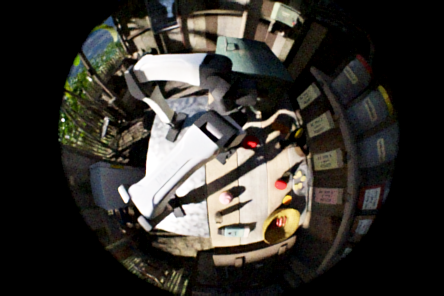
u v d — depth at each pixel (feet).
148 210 0.260
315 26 0.603
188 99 2.073
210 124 0.559
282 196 1.311
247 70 0.969
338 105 0.453
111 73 2.466
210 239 2.632
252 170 1.454
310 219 1.061
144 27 2.085
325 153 0.576
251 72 0.968
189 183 1.481
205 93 5.290
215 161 1.459
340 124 0.446
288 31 3.533
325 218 0.706
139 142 3.915
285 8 1.648
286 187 1.254
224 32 4.316
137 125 4.225
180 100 2.050
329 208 0.743
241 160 1.498
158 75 0.531
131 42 2.541
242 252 0.808
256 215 1.179
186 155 0.448
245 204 1.249
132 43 2.682
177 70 0.510
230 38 1.413
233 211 1.194
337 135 0.965
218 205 1.216
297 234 1.160
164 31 3.199
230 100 0.858
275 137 1.687
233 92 0.739
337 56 0.571
